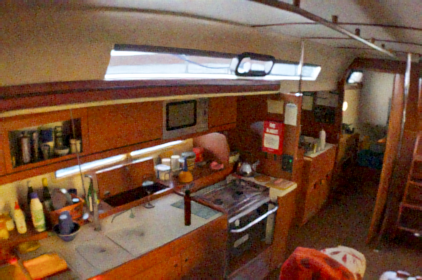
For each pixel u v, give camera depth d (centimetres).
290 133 267.4
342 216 391.5
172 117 242.4
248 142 297.8
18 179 157.7
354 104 625.5
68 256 149.5
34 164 164.6
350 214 395.9
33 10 87.3
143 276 157.0
